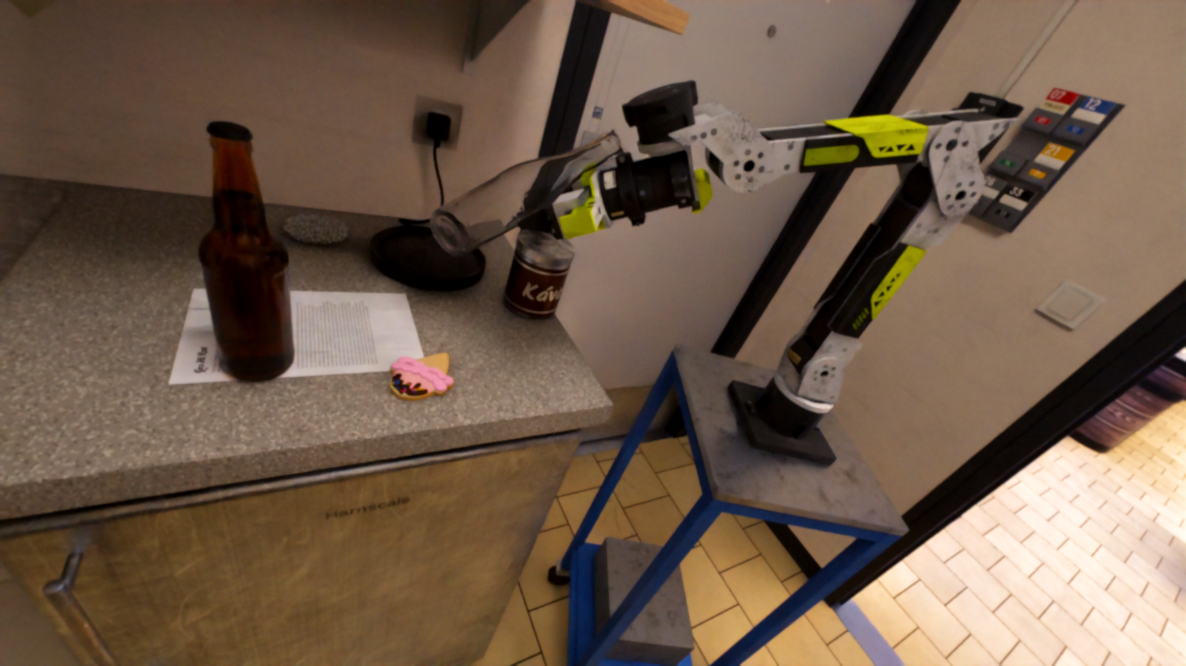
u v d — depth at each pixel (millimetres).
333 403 475
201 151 668
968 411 1203
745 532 1690
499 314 705
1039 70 1065
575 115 876
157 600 469
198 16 582
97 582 420
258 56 631
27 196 570
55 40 544
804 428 681
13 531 355
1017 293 1112
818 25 1058
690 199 475
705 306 1564
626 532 1523
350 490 493
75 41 551
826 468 686
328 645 692
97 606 439
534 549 1371
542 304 711
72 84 572
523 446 589
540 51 784
